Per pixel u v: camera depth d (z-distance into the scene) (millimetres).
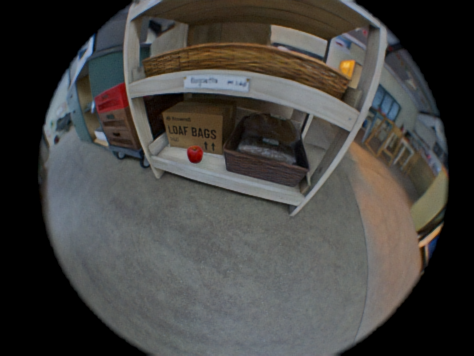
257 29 482
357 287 266
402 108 1682
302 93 217
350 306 197
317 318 206
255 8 165
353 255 406
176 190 588
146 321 123
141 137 418
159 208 503
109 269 215
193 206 545
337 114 221
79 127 520
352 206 637
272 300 299
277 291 326
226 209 560
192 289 301
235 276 364
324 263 400
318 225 540
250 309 270
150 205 502
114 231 352
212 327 195
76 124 497
